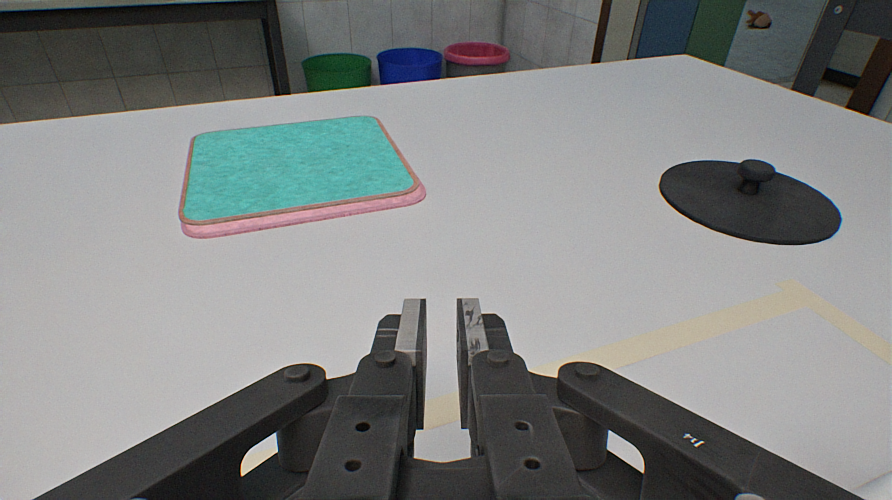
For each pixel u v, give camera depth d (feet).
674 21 7.724
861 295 0.982
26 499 0.631
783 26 16.569
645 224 1.185
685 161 1.473
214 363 0.817
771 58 13.179
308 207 1.200
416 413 0.398
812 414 0.752
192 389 0.774
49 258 1.043
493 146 1.541
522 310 0.932
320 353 0.838
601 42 6.061
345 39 7.539
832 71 11.465
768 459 0.263
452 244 1.105
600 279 1.011
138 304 0.931
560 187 1.330
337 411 0.279
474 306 0.472
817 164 1.468
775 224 1.148
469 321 0.440
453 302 0.948
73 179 1.328
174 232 1.129
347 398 0.291
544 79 2.115
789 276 1.028
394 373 0.349
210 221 1.143
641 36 7.663
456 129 1.649
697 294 0.977
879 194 1.323
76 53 6.470
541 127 1.674
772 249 1.107
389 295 0.962
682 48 8.064
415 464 0.270
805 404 0.767
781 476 0.251
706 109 1.841
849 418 0.747
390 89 1.978
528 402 0.286
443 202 1.256
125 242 1.094
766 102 1.914
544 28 7.170
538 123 1.703
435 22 7.873
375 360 0.358
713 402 0.768
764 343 0.871
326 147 1.484
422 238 1.123
